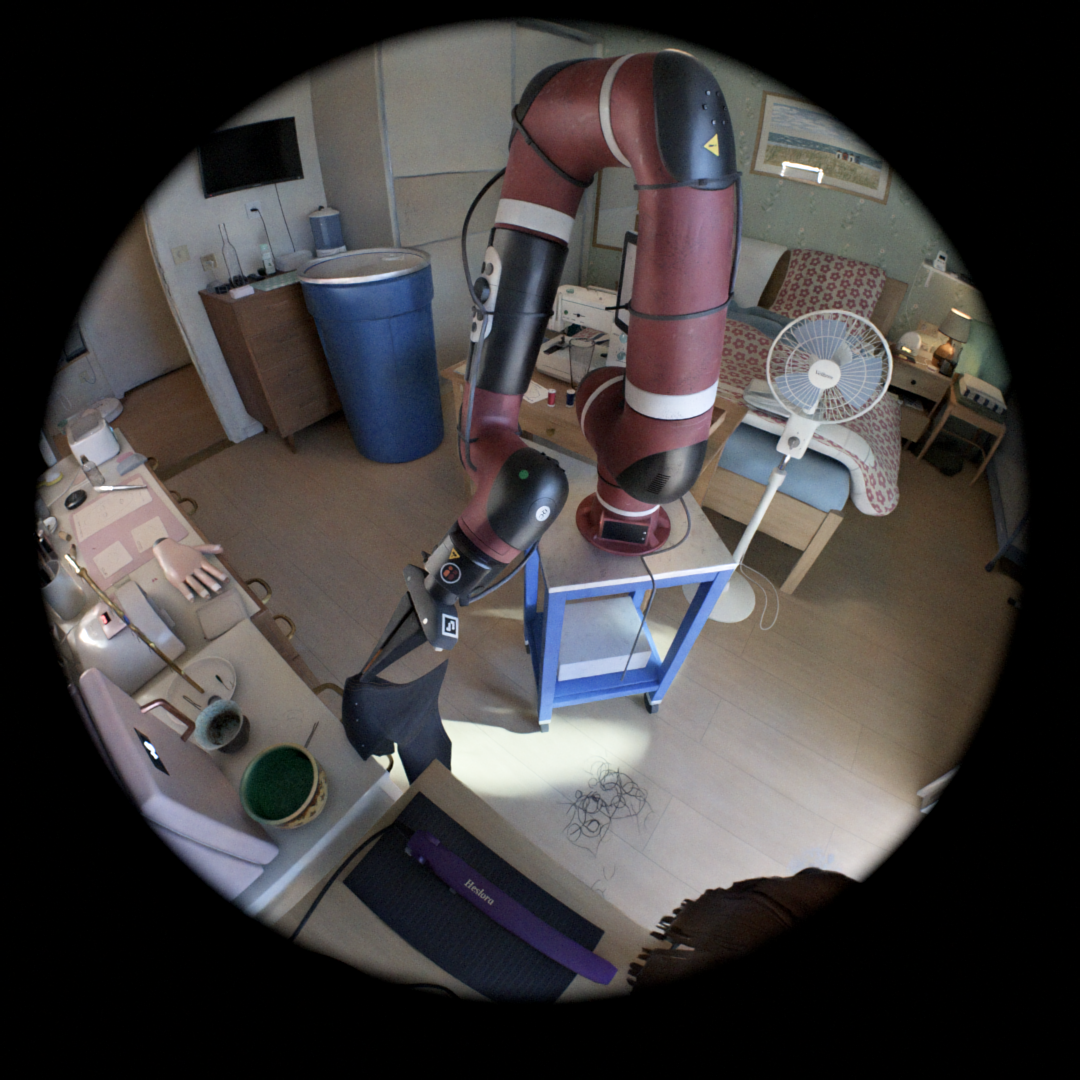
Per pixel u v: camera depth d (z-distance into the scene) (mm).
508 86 2188
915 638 1585
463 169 2265
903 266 2298
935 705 1367
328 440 2536
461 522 493
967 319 2032
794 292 2567
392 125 1830
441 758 797
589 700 1245
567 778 1249
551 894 486
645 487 571
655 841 1119
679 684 1473
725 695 1442
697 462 544
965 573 1834
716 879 1039
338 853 555
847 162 2148
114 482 1059
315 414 2389
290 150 1899
